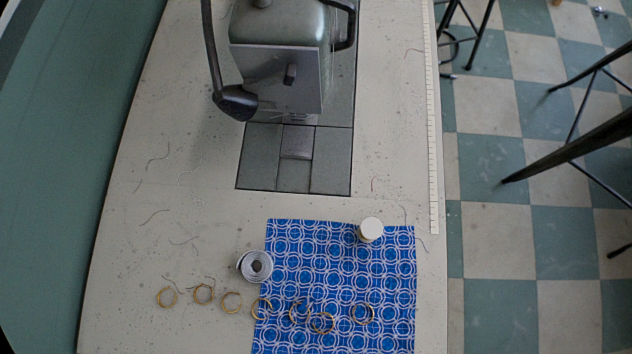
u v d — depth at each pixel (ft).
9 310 0.996
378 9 1.953
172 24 1.938
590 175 3.158
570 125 4.438
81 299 1.454
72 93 1.347
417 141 1.673
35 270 1.170
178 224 1.545
